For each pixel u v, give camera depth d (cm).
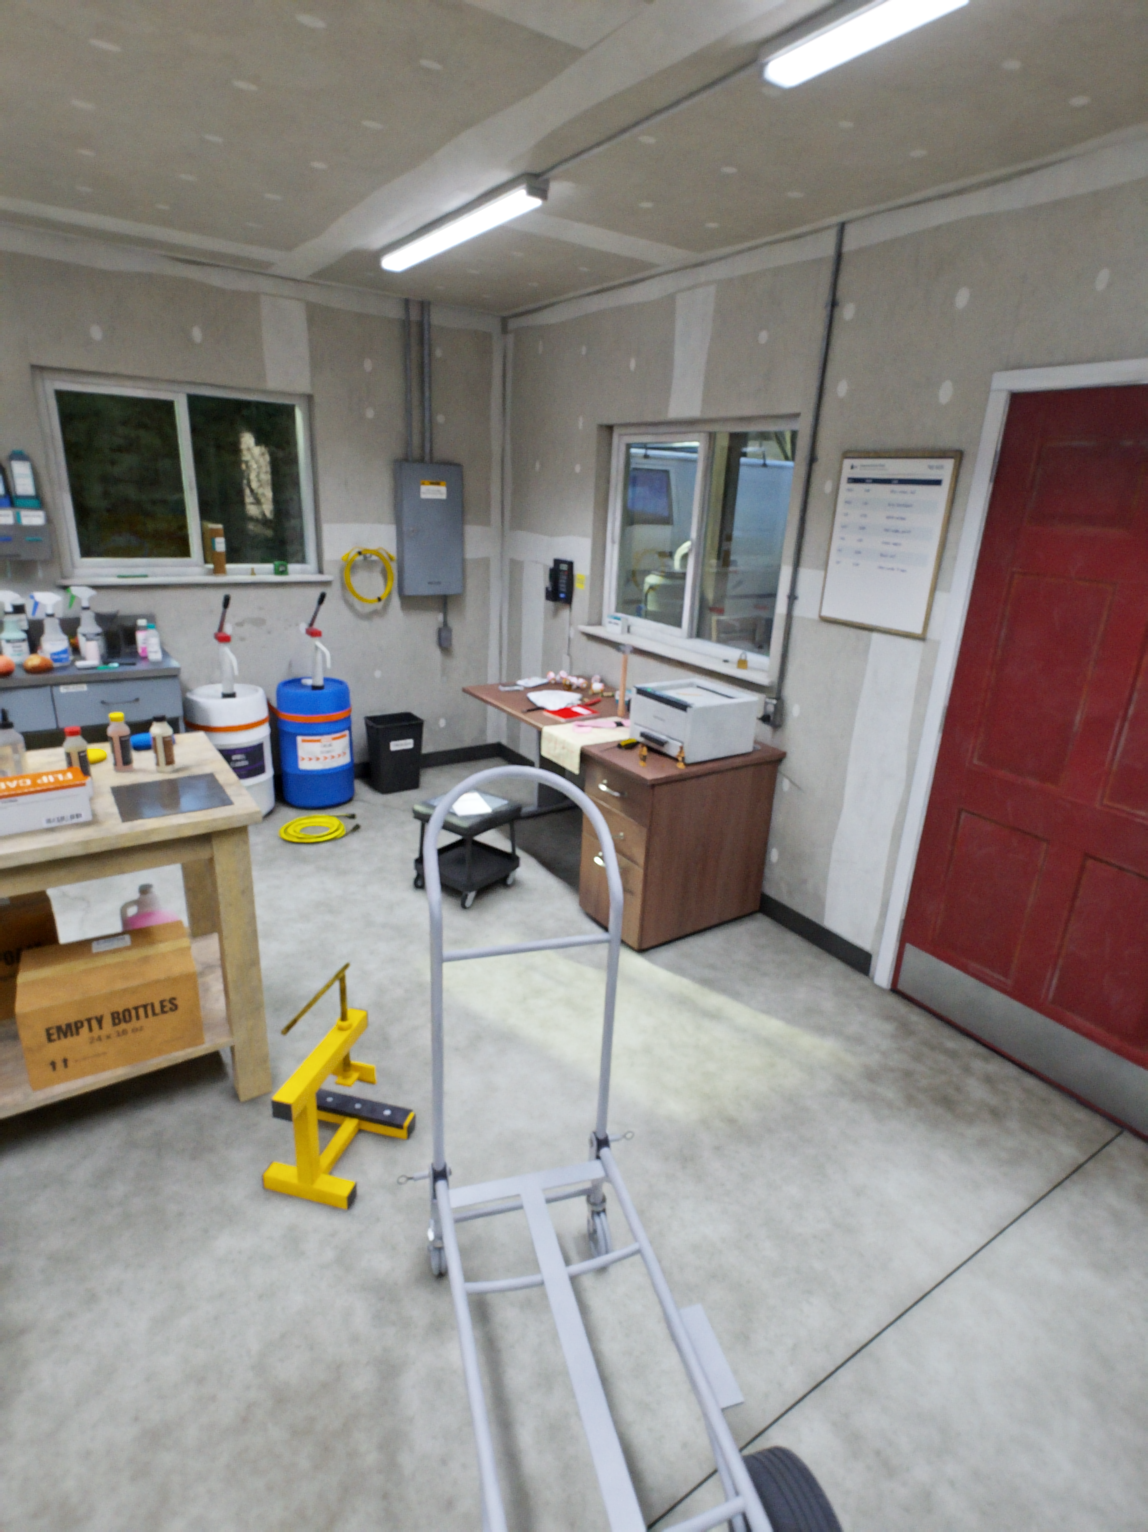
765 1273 190.0
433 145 226.6
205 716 393.3
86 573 387.3
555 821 438.7
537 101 197.5
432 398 444.4
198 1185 205.8
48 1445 150.7
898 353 263.3
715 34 165.2
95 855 192.8
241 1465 148.9
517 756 516.8
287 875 365.5
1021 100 186.3
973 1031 276.5
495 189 257.8
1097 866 236.5
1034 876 252.5
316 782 431.1
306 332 400.5
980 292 239.4
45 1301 176.1
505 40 171.4
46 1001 200.1
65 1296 177.3
